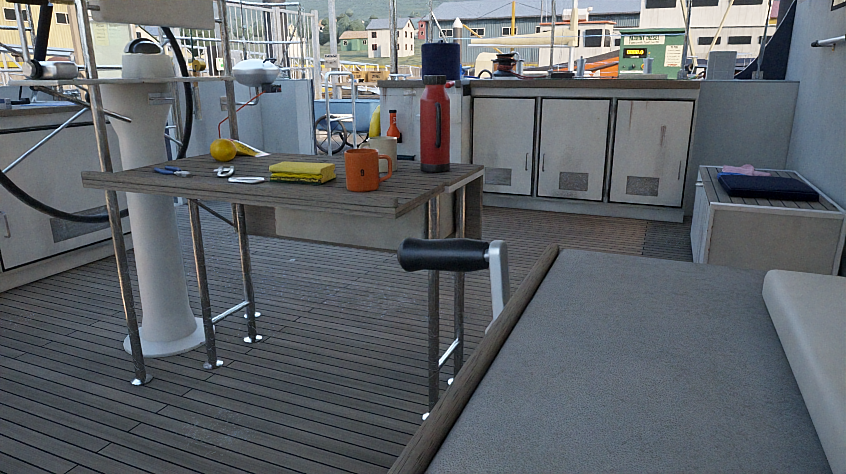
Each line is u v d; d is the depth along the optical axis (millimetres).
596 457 292
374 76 8944
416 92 4135
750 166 3169
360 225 1608
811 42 3407
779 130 3724
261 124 5312
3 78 8127
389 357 2082
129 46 1859
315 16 9307
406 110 4203
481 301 2584
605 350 405
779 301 424
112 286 2786
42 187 2780
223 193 1357
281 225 1719
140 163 1978
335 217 1634
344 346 2167
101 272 2983
